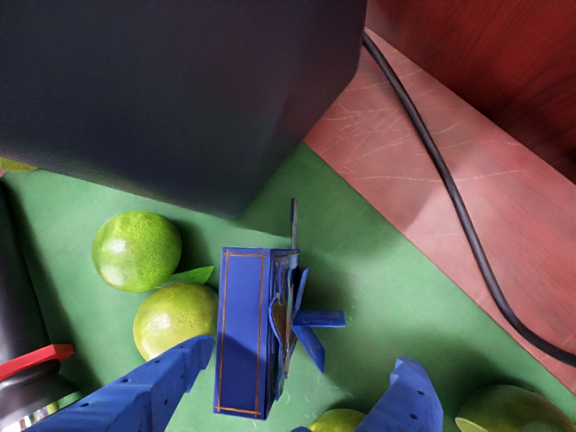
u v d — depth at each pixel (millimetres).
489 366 170
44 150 63
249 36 88
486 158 184
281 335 108
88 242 232
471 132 187
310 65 130
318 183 202
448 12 195
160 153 91
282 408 189
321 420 156
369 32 209
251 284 109
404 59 201
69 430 53
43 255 239
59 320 229
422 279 182
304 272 159
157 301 165
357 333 186
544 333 167
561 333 165
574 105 177
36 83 53
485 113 237
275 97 125
